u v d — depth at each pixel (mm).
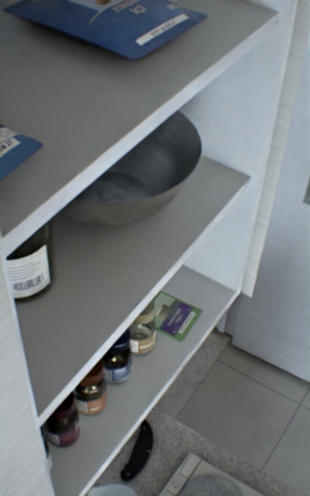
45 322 661
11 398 445
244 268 984
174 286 1008
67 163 468
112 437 817
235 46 610
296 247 2162
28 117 509
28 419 485
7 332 402
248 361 2658
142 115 516
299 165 1945
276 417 2467
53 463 787
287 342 2496
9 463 489
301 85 1768
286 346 2514
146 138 827
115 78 557
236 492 1310
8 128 450
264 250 2256
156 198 681
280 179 2021
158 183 800
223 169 853
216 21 649
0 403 434
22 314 667
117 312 674
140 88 546
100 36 564
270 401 2520
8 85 544
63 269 715
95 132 497
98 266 720
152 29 575
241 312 2538
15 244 426
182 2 680
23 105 522
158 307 972
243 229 914
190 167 749
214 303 986
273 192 864
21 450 499
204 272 1024
